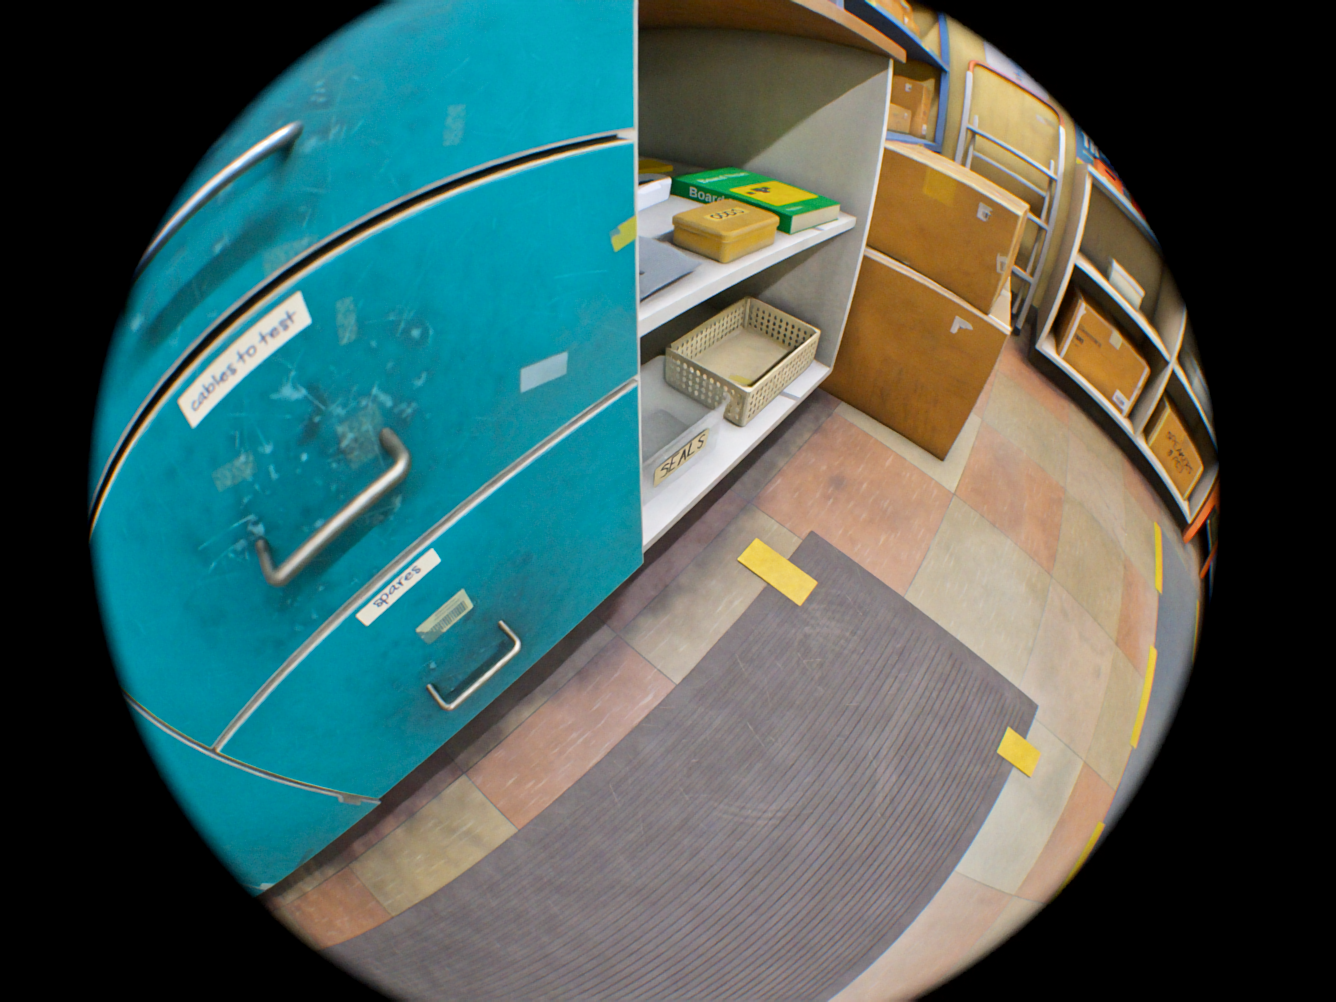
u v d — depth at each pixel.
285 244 0.118
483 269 0.211
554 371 0.300
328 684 0.270
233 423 0.140
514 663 0.495
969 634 0.644
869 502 0.801
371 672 0.307
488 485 0.321
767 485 0.821
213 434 0.131
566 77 0.157
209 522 0.145
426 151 0.141
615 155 0.219
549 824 0.498
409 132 0.127
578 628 0.672
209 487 0.139
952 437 0.808
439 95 0.122
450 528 0.305
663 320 0.421
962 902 0.349
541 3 0.105
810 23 0.260
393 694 0.344
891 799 0.499
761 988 0.318
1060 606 0.653
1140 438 0.841
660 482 0.661
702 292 0.439
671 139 0.722
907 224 0.621
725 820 0.505
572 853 0.474
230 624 0.175
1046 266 1.080
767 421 0.774
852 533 0.764
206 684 0.162
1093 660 0.568
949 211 0.540
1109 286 0.700
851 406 0.944
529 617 0.463
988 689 0.579
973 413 0.957
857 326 0.809
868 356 0.836
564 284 0.260
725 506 0.796
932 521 0.777
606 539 0.498
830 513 0.788
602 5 0.125
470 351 0.238
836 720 0.582
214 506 0.145
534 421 0.314
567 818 0.505
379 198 0.141
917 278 0.656
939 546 0.746
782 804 0.515
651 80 0.628
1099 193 0.595
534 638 0.499
